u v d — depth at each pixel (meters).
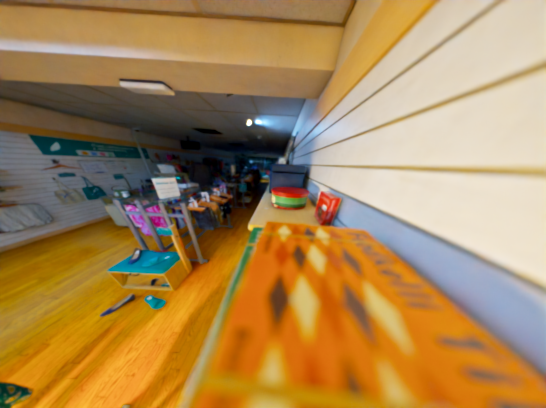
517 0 0.116
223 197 2.382
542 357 0.091
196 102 1.632
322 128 0.653
